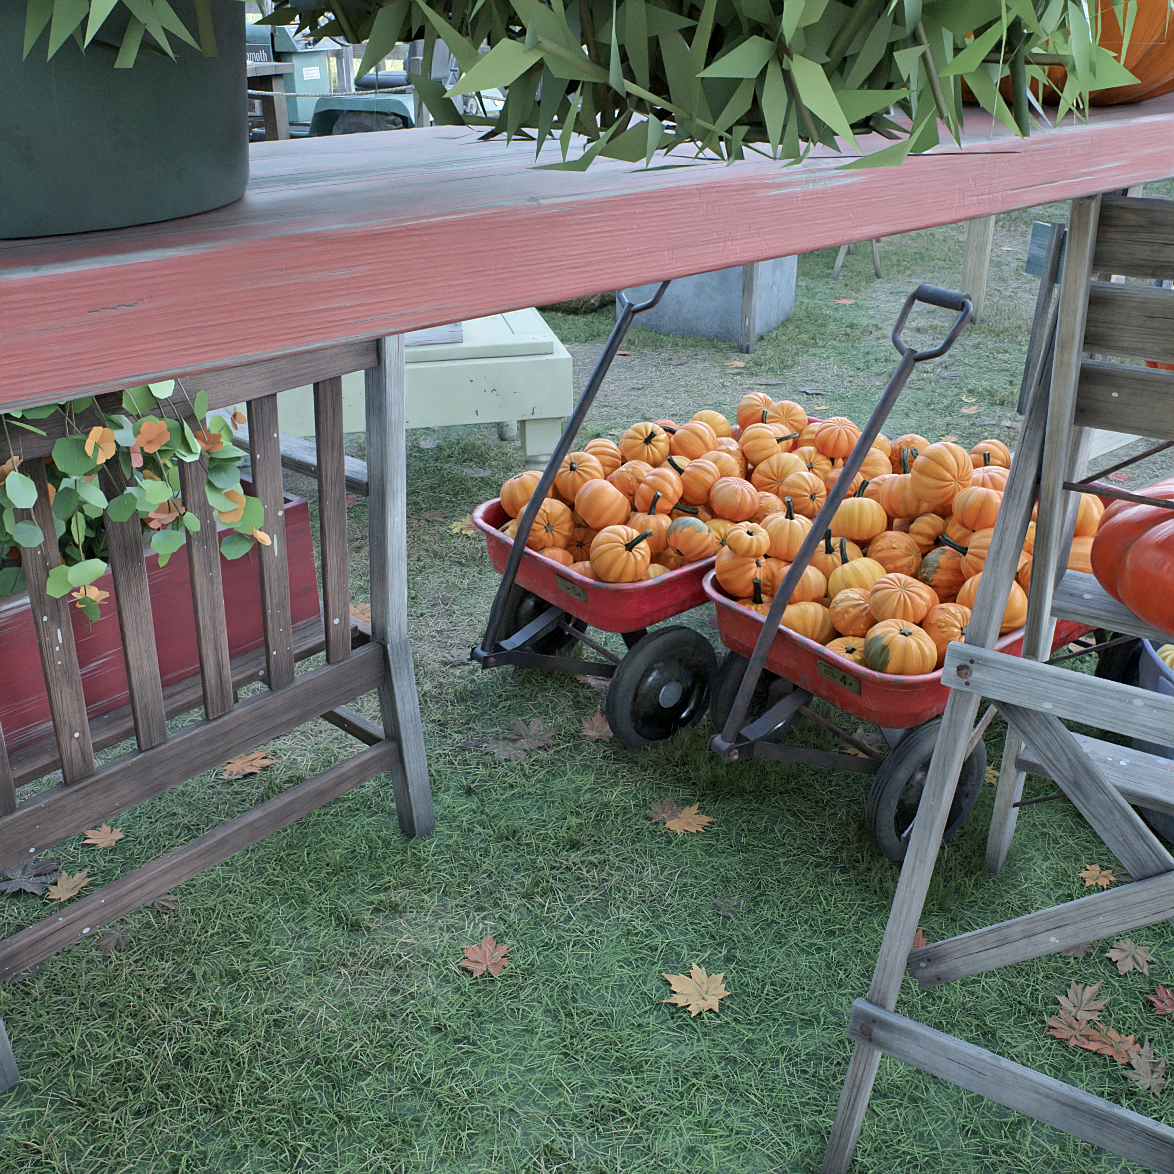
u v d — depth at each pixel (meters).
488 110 7.920
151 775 1.531
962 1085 1.209
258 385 1.425
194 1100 1.432
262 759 2.072
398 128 7.519
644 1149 1.375
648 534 1.858
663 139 0.283
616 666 2.081
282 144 0.582
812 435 2.308
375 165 0.511
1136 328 0.999
